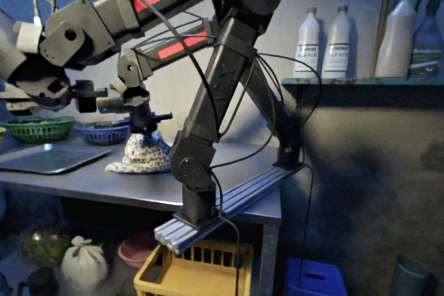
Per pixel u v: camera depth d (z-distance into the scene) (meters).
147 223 1.342
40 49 0.281
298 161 0.699
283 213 1.131
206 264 1.057
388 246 1.053
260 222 0.482
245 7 0.320
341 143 0.987
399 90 0.889
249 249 0.973
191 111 0.375
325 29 0.894
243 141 1.084
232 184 0.623
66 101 0.377
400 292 0.947
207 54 1.020
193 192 0.386
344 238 1.092
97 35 0.295
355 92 0.925
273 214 0.479
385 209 1.015
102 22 0.317
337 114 0.961
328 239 1.112
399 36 0.720
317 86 0.951
